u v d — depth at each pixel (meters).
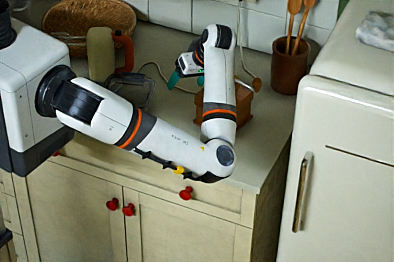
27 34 1.758
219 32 1.960
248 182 2.182
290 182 2.093
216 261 2.459
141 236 2.532
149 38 2.666
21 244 2.840
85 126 1.688
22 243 2.833
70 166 2.457
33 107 1.719
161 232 2.482
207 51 1.957
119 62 2.567
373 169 1.948
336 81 1.892
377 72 1.918
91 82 1.693
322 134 1.949
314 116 1.926
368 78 1.911
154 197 2.383
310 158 1.985
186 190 2.273
